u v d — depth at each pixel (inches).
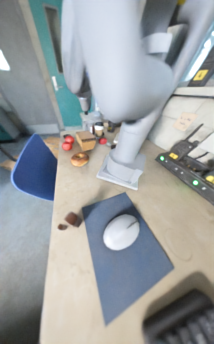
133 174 10.20
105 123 28.88
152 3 6.96
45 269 22.95
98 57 3.35
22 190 9.88
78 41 6.92
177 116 16.56
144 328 4.42
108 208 9.12
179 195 10.78
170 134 18.40
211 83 12.60
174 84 11.59
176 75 10.86
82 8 2.97
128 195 10.49
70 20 6.18
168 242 7.31
